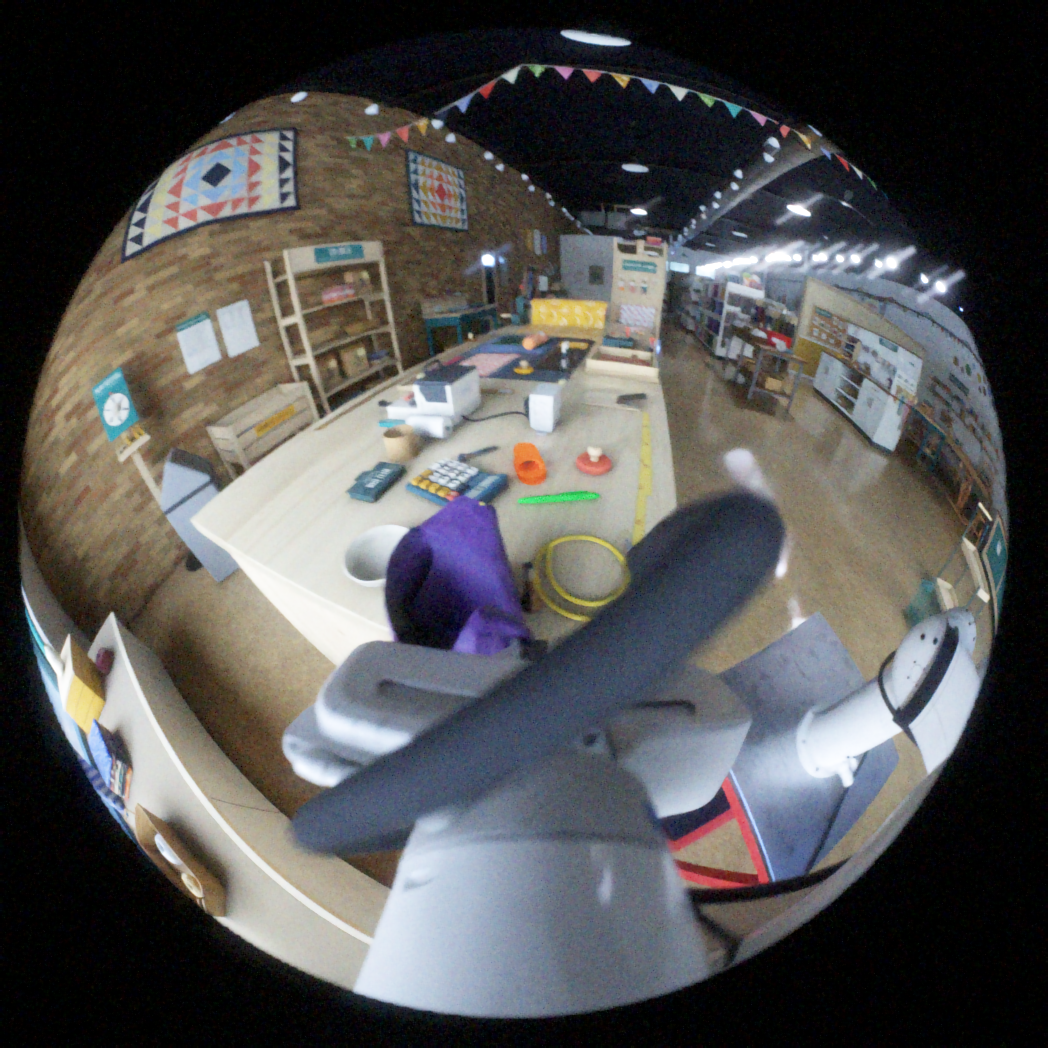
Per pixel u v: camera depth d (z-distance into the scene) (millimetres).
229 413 1872
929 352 2331
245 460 1804
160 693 698
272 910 187
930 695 73
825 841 137
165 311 1041
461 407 773
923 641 107
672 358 5011
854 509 1815
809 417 3278
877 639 1002
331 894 344
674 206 6192
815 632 407
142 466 1158
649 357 1211
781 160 970
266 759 856
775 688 355
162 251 715
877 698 176
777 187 2426
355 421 866
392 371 3674
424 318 3866
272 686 1107
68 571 636
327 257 1909
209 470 1343
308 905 249
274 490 617
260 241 1487
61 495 557
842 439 2836
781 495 1975
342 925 230
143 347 993
